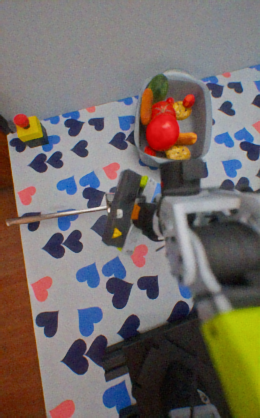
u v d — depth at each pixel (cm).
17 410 86.0
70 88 41.0
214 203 12.2
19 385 88.8
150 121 35.7
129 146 44.9
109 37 33.3
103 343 32.8
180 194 15.8
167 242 12.7
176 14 33.1
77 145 44.9
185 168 14.0
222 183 42.1
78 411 30.0
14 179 42.2
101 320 33.9
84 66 37.1
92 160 43.7
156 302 34.8
